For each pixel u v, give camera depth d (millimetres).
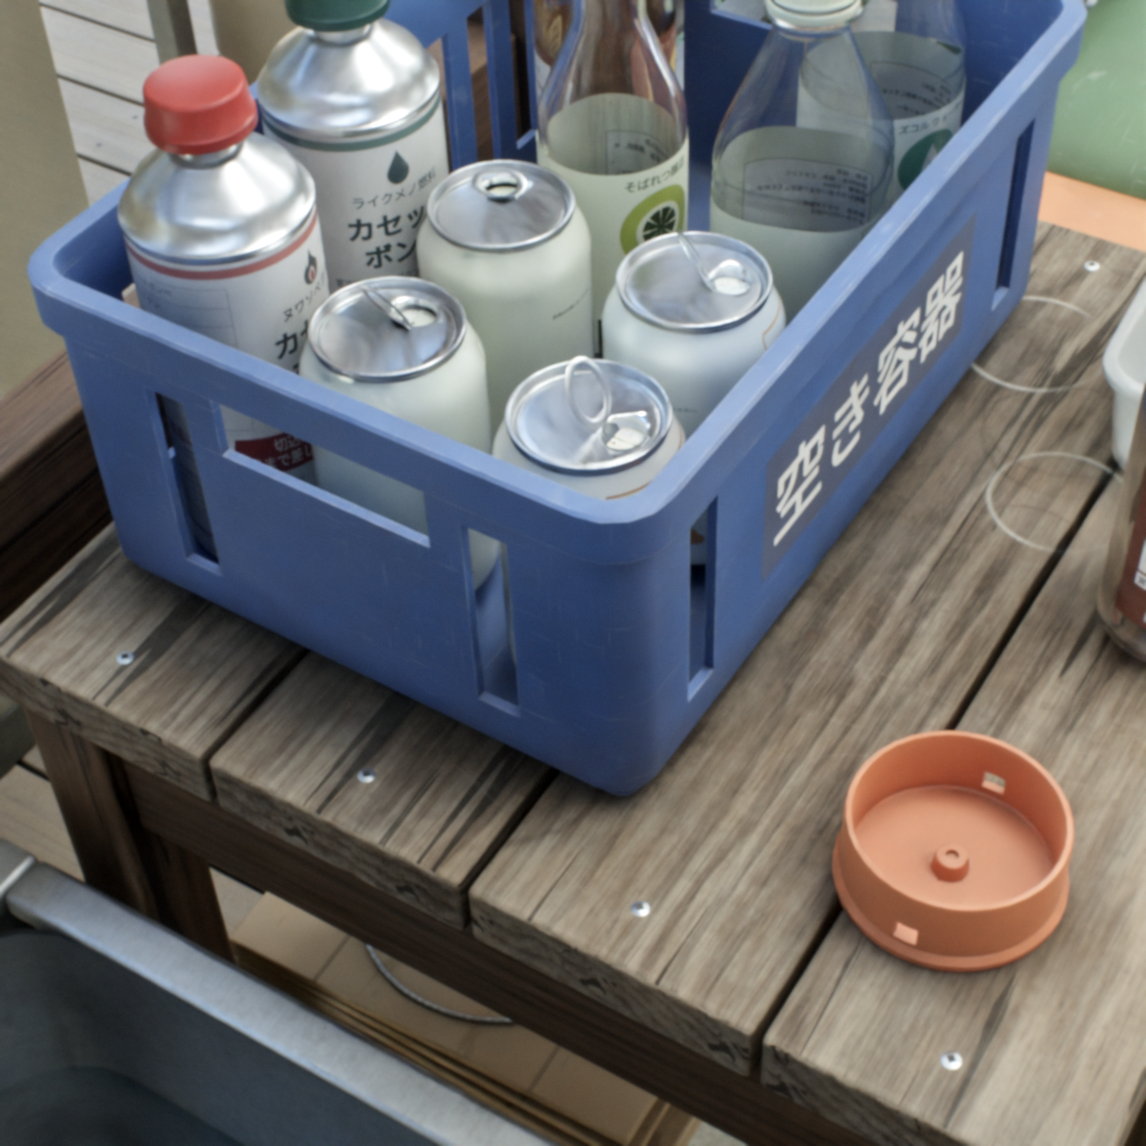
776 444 687
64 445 831
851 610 777
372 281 714
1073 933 670
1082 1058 638
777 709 743
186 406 698
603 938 676
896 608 777
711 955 669
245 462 703
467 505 632
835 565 794
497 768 728
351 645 739
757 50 902
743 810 711
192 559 767
